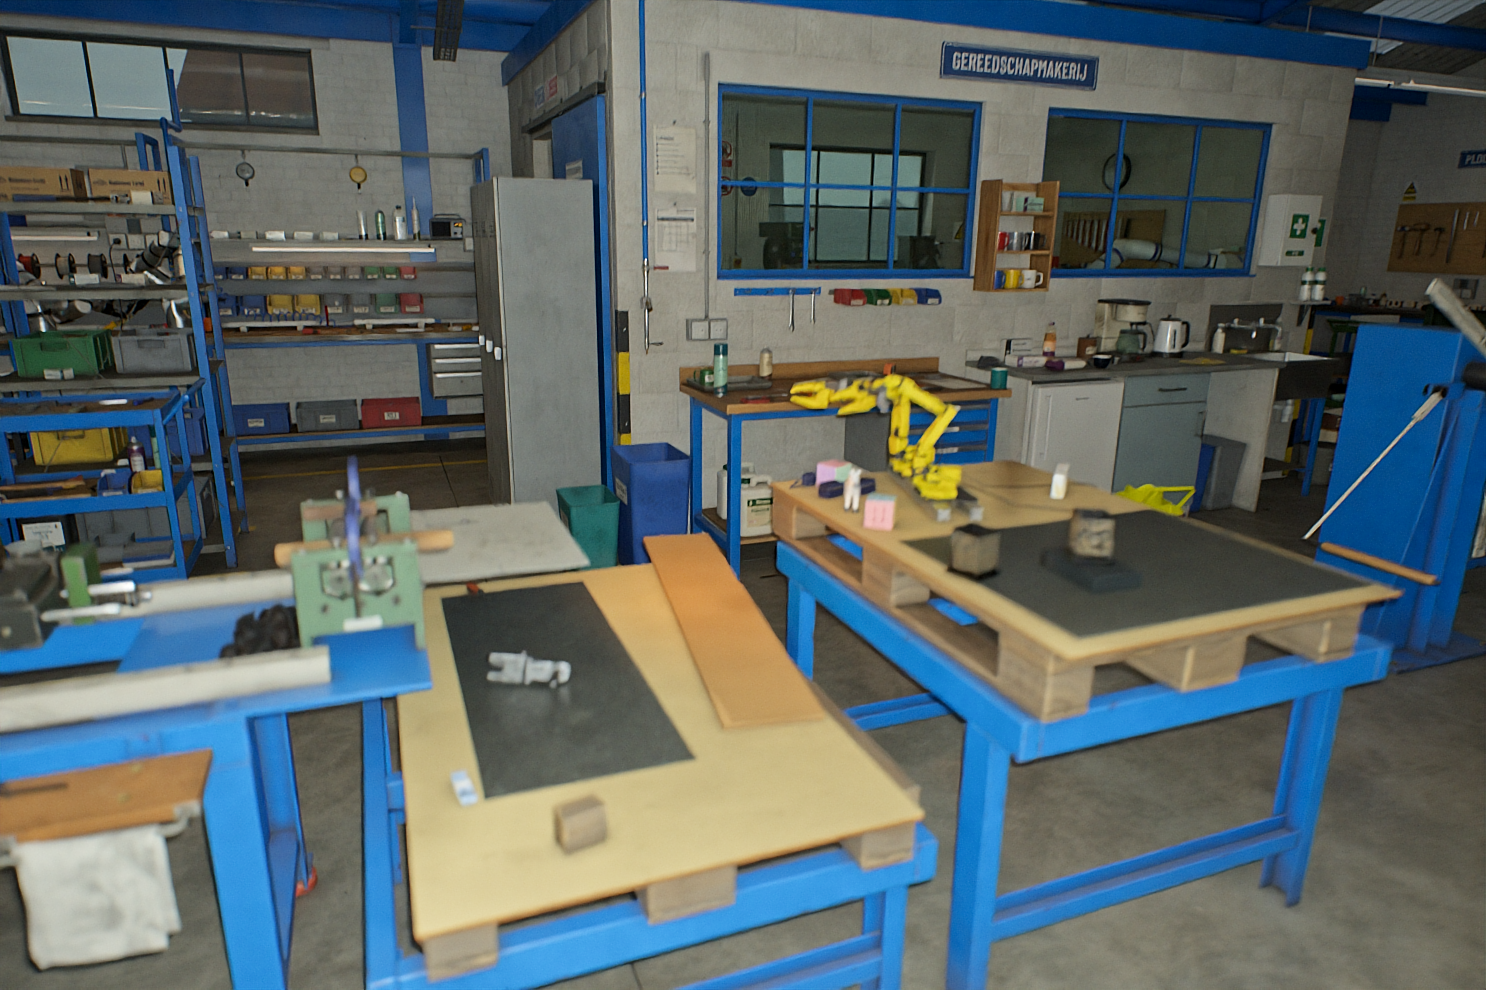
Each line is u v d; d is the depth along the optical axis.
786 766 1.625
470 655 2.033
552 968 1.440
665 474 4.232
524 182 4.244
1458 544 3.610
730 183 4.550
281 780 2.176
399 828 2.543
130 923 1.305
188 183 6.238
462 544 1.978
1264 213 5.798
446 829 1.442
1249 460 5.607
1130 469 5.140
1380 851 2.496
